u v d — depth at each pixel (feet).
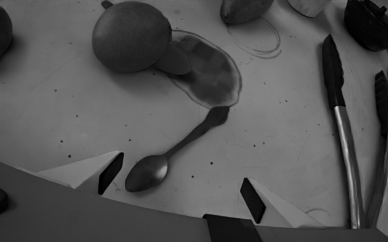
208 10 0.852
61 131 0.545
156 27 0.522
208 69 0.721
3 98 0.540
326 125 0.734
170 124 0.617
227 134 0.639
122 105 0.611
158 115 0.621
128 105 0.615
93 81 0.623
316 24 1.008
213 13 0.850
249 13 0.763
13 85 0.563
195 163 0.586
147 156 0.548
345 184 0.651
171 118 0.625
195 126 0.629
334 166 0.671
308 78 0.811
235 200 0.565
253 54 0.794
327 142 0.704
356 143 0.736
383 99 0.818
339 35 1.029
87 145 0.547
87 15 0.727
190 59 0.721
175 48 0.704
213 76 0.713
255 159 0.624
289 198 0.595
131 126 0.592
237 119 0.666
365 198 0.646
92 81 0.623
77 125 0.562
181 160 0.582
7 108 0.532
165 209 0.523
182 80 0.681
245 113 0.680
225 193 0.568
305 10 0.971
